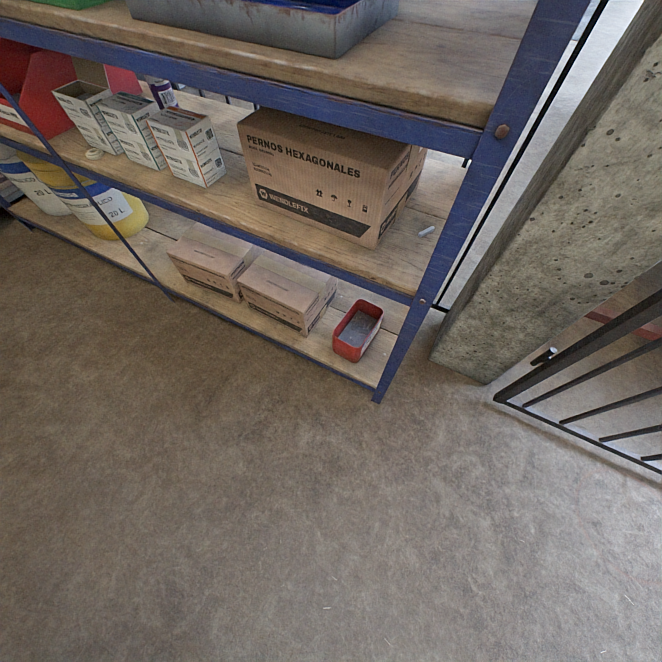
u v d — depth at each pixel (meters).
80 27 0.423
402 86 0.298
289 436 1.026
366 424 1.048
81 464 0.980
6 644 0.760
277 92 0.359
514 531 0.886
